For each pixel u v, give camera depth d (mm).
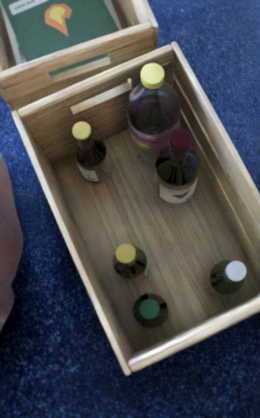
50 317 987
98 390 946
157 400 938
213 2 1178
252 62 1131
